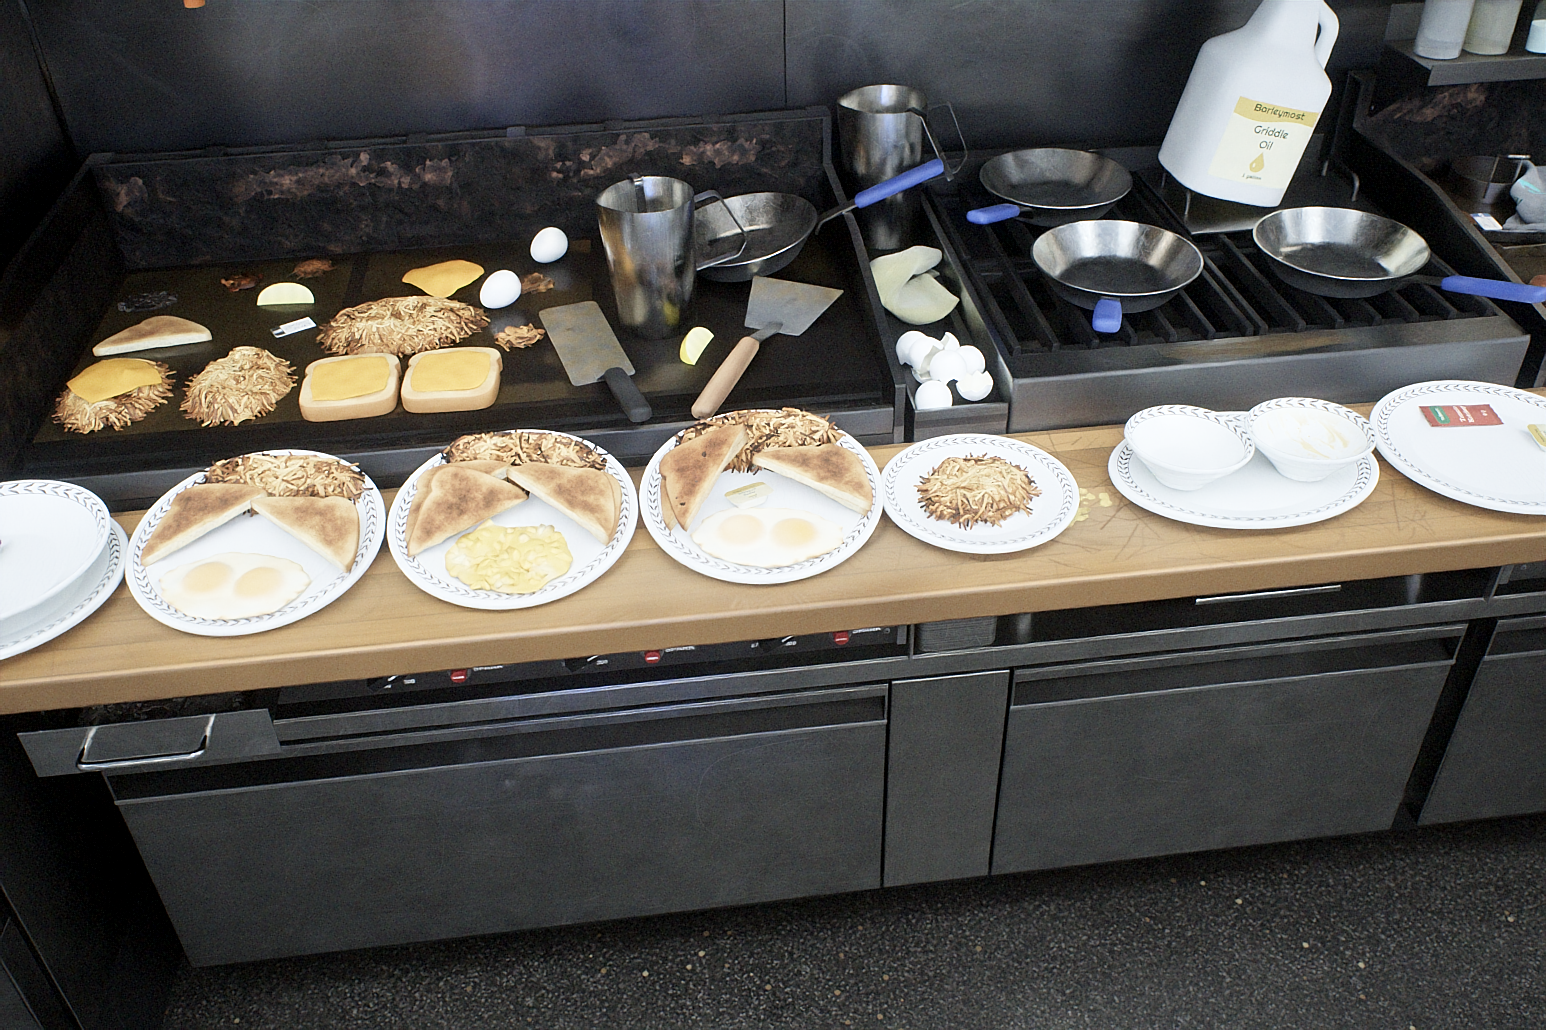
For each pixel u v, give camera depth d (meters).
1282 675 1.760
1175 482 1.405
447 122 1.860
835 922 2.062
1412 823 2.167
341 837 1.719
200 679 1.269
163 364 1.627
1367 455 1.451
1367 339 1.564
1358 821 1.957
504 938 2.053
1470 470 1.446
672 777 1.730
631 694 1.639
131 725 1.378
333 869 1.752
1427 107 1.938
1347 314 1.699
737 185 1.879
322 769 1.660
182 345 1.672
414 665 1.291
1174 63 1.937
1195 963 1.990
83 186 1.732
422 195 1.832
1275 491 1.422
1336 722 1.823
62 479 1.435
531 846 1.773
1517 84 1.935
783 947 2.028
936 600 1.323
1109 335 1.643
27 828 1.591
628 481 1.419
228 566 1.334
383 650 1.276
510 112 1.862
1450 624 1.741
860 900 2.094
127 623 1.310
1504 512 1.403
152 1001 1.918
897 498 1.418
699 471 1.379
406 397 1.523
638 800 1.745
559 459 1.419
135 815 1.652
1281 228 1.723
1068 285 1.578
